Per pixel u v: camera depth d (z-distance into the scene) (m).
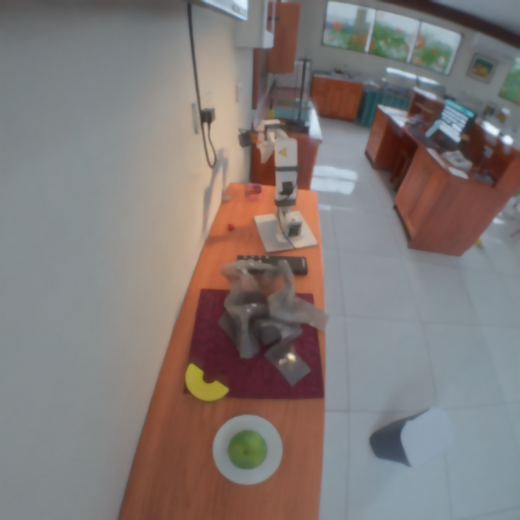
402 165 2.726
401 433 0.709
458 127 1.519
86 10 0.133
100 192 0.229
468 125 1.402
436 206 1.513
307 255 0.650
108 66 0.187
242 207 0.783
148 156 0.313
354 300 1.534
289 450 0.346
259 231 0.694
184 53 0.335
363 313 1.468
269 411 0.393
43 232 0.162
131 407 0.327
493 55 2.700
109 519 0.232
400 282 1.638
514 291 1.569
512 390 1.025
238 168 1.052
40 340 0.163
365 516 0.724
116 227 0.269
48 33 0.112
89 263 0.227
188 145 0.450
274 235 0.684
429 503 0.717
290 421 0.381
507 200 1.300
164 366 0.441
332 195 2.355
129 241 0.303
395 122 2.126
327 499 0.793
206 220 0.668
